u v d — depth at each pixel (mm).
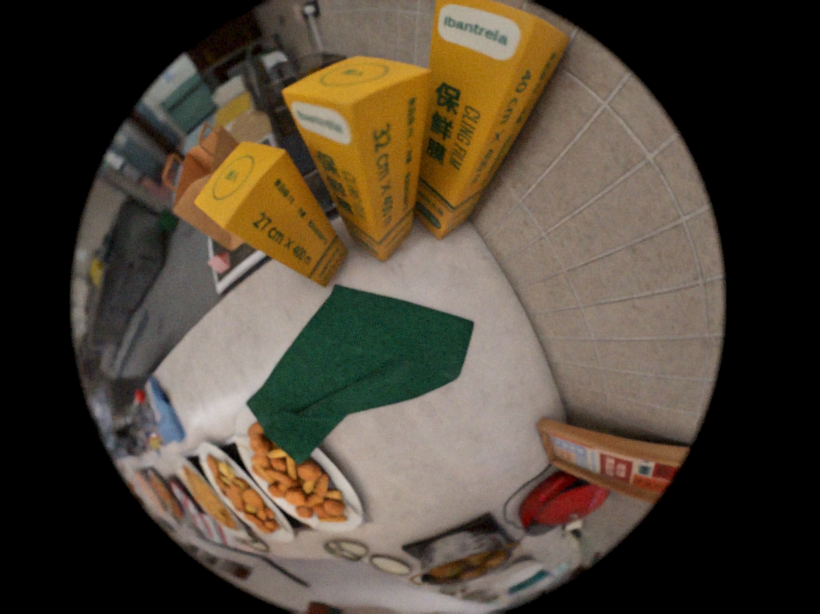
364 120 105
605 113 65
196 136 1712
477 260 424
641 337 138
